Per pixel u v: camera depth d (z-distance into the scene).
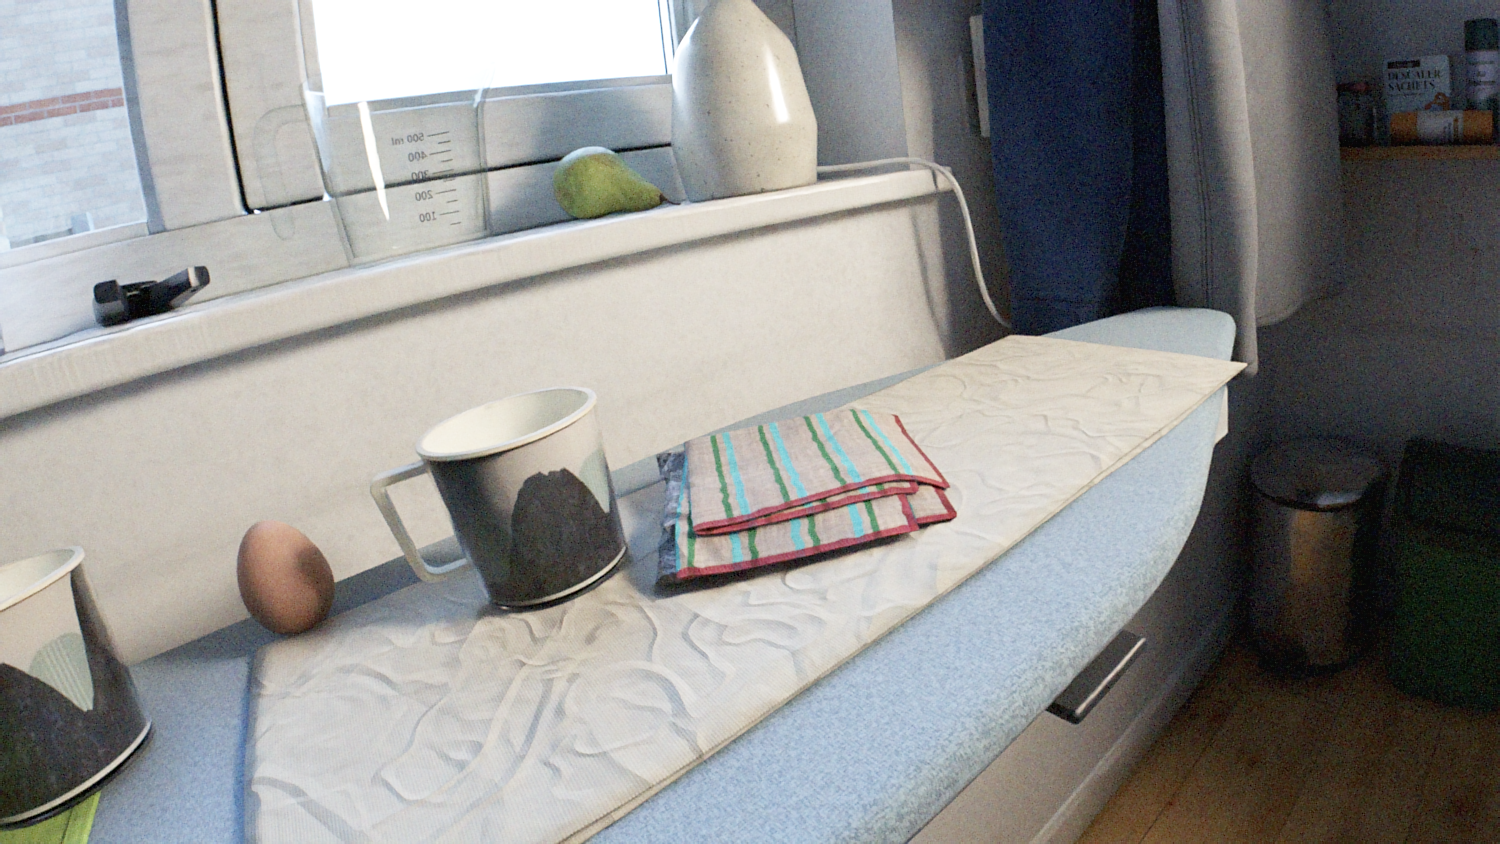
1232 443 1.368
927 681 0.225
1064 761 0.974
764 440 0.381
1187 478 0.354
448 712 0.197
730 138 0.500
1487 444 1.262
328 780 0.157
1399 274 1.296
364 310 0.307
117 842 0.113
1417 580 1.143
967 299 0.740
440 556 0.308
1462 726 1.109
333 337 0.308
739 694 0.215
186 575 0.241
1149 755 1.168
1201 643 1.331
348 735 0.178
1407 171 1.238
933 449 0.408
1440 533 1.085
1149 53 0.705
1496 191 1.149
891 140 0.667
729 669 0.227
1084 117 0.662
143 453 0.226
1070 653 0.242
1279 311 0.850
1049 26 0.650
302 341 0.294
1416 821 0.943
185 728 0.166
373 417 0.328
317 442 0.302
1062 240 0.678
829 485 0.329
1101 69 0.651
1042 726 0.918
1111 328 0.634
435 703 0.201
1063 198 0.671
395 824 0.147
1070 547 0.301
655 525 0.335
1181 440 0.395
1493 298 1.197
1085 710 0.278
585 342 0.435
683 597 0.273
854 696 0.219
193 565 0.244
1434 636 1.150
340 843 0.136
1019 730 0.219
